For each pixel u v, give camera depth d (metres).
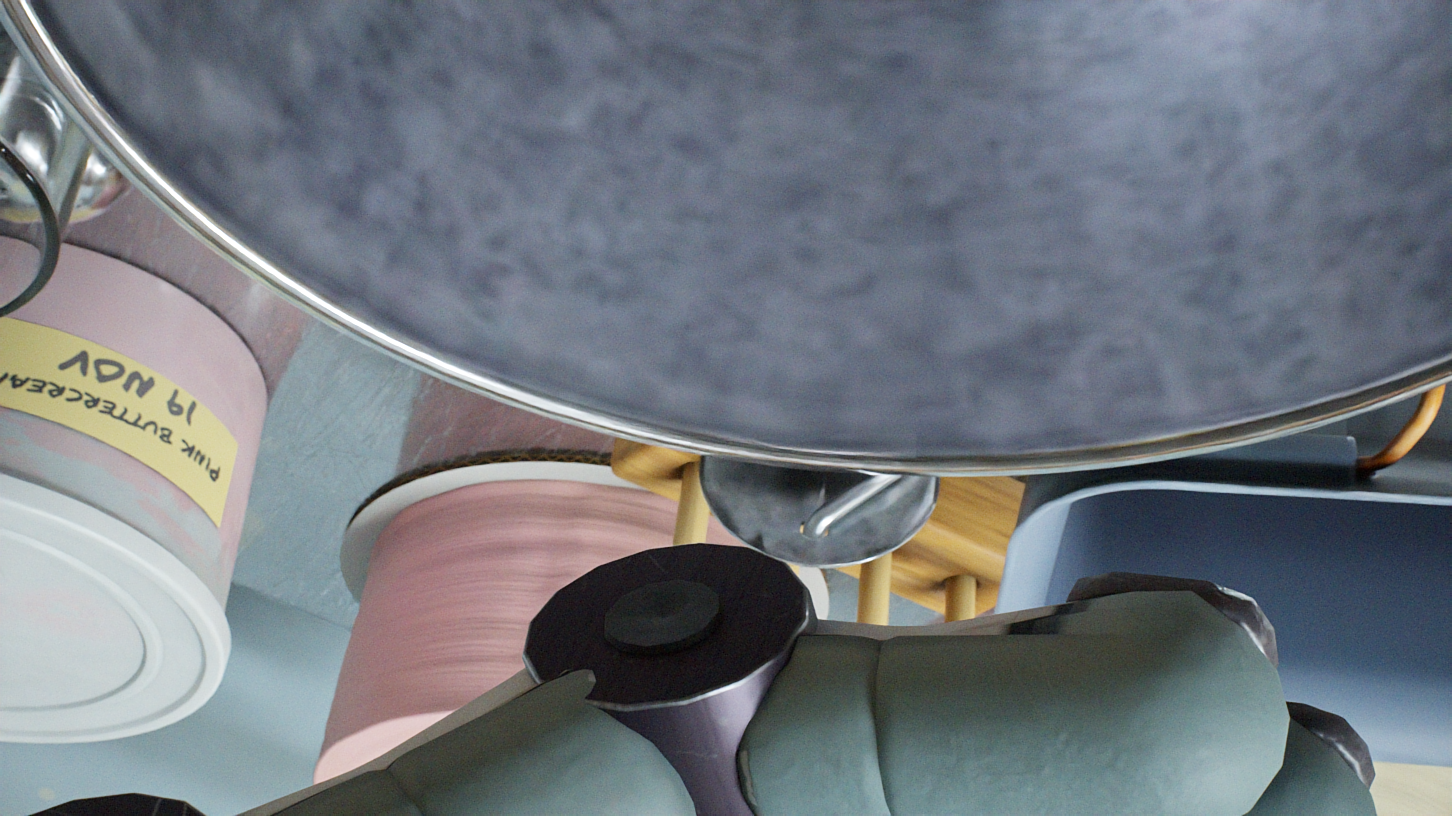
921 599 0.697
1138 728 0.094
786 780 0.099
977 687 0.096
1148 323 0.367
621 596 0.106
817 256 0.388
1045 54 0.410
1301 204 0.363
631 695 0.099
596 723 0.099
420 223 0.360
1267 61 0.383
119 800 0.098
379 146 0.359
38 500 0.570
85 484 0.588
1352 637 0.569
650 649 0.101
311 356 0.679
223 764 0.873
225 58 0.335
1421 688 0.561
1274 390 0.348
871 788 0.098
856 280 0.386
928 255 0.388
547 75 0.390
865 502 0.372
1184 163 0.382
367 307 0.347
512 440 0.708
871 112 0.408
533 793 0.096
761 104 0.406
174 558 0.598
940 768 0.097
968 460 0.363
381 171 0.358
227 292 0.655
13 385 0.596
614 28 0.403
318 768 0.705
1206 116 0.385
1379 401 0.337
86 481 0.588
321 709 0.917
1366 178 0.356
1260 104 0.379
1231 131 0.380
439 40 0.376
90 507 0.579
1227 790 0.095
